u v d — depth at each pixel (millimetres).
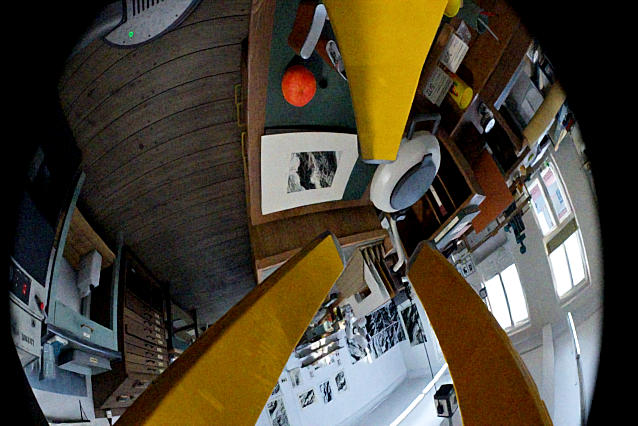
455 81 282
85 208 561
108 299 904
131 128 538
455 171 485
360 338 2349
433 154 257
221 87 714
